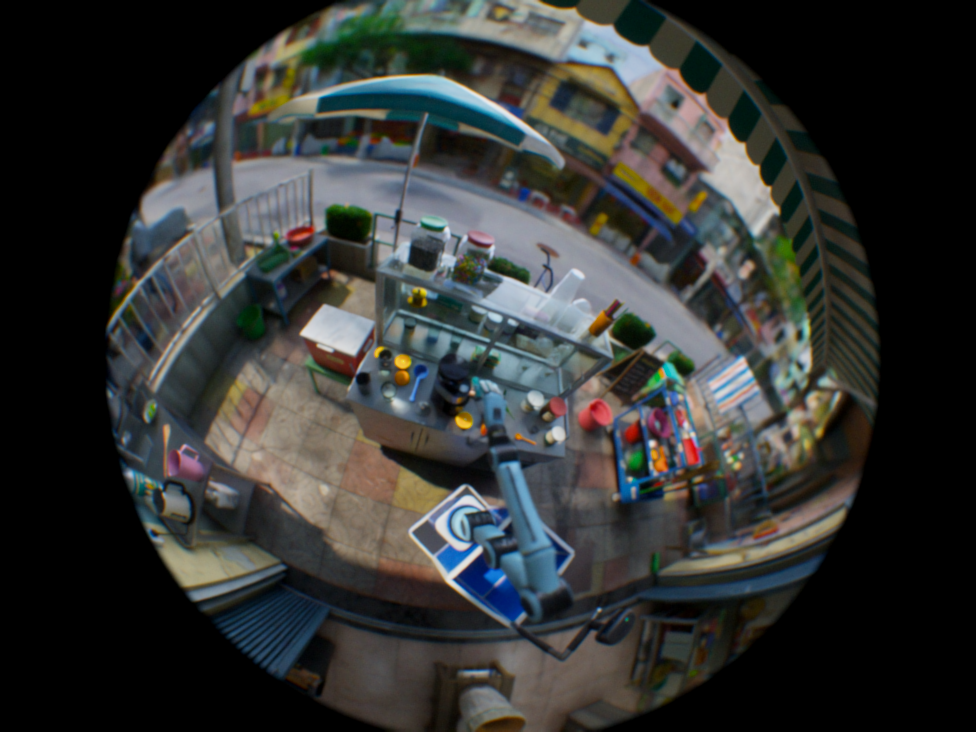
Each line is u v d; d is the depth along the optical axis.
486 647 0.769
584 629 0.382
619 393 2.643
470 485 1.624
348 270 2.448
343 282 2.325
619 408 2.786
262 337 1.530
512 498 0.516
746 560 0.606
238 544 0.482
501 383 1.261
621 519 1.807
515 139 0.686
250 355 1.382
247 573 0.324
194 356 0.809
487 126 0.618
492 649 0.762
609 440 2.394
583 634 0.363
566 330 1.263
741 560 0.667
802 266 0.308
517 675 0.578
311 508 1.046
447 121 1.637
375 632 0.637
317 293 2.089
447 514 0.937
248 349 1.395
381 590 0.892
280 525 0.847
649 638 0.753
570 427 2.311
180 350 0.636
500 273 2.449
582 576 1.337
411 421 0.959
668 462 1.688
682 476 1.456
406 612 0.837
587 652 0.766
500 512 1.128
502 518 1.027
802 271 0.321
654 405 3.085
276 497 0.950
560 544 0.953
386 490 1.370
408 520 1.298
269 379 1.387
